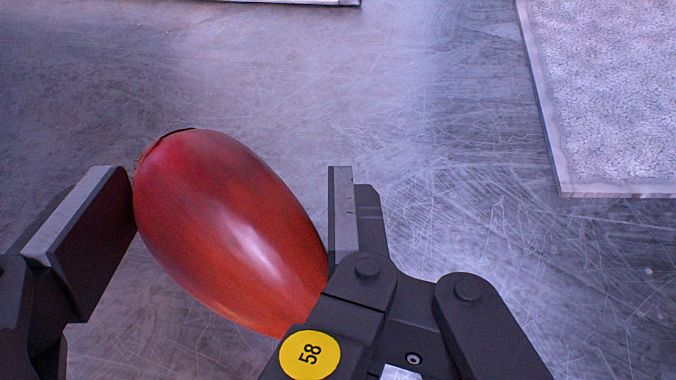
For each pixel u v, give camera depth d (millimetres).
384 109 226
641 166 192
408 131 217
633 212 185
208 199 112
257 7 280
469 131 214
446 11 265
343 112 227
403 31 258
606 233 181
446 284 85
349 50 252
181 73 251
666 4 248
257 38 263
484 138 211
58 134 232
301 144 217
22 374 72
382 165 207
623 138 200
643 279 169
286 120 226
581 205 188
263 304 109
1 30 286
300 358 65
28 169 221
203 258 110
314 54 252
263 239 110
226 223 110
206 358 165
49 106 244
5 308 77
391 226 189
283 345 66
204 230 110
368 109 227
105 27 280
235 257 109
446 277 86
